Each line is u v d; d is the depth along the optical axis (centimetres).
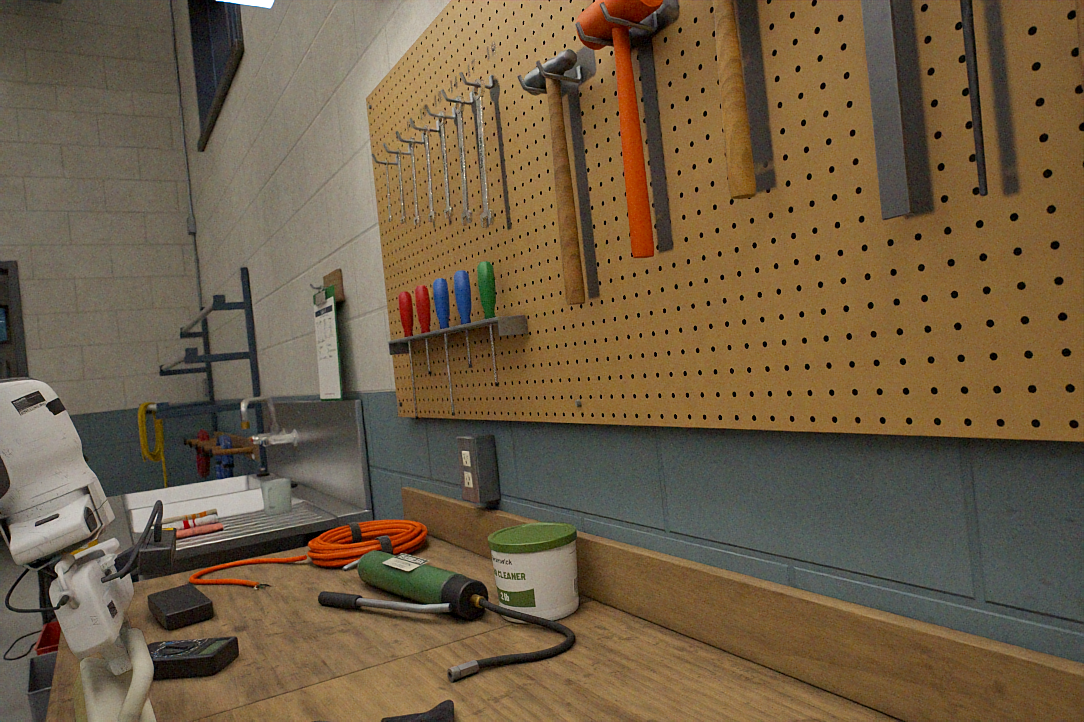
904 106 62.4
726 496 88.3
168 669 96.9
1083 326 52.5
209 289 449.7
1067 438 54.0
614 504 108.0
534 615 103.2
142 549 76.8
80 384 454.7
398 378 173.0
